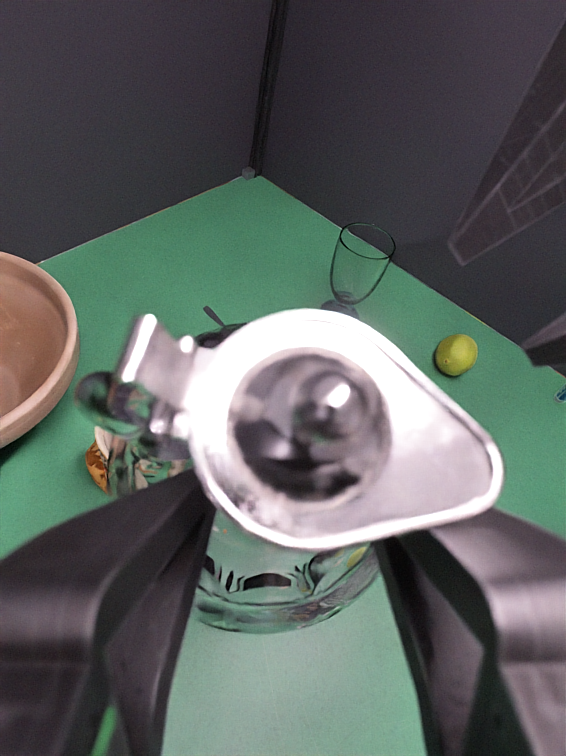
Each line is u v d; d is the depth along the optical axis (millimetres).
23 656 67
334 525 87
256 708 470
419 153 783
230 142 928
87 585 70
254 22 795
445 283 872
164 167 844
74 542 84
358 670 504
